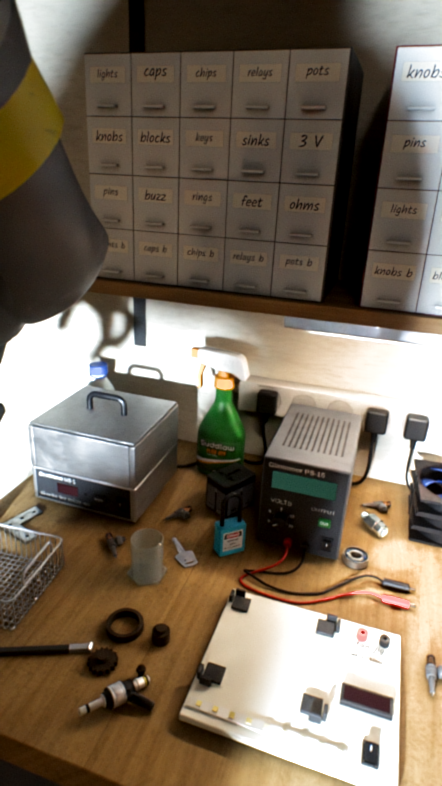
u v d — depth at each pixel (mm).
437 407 835
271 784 456
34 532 685
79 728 495
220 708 504
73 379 1073
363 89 737
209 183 671
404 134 584
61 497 805
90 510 795
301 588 674
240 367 836
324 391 878
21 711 508
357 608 646
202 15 772
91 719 503
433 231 607
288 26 741
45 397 1113
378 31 709
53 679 541
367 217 791
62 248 354
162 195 696
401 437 852
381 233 625
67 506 815
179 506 827
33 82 284
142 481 776
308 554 735
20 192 303
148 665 560
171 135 666
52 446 776
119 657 568
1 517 783
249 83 617
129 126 680
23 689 529
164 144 673
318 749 472
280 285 686
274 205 654
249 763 471
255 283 695
